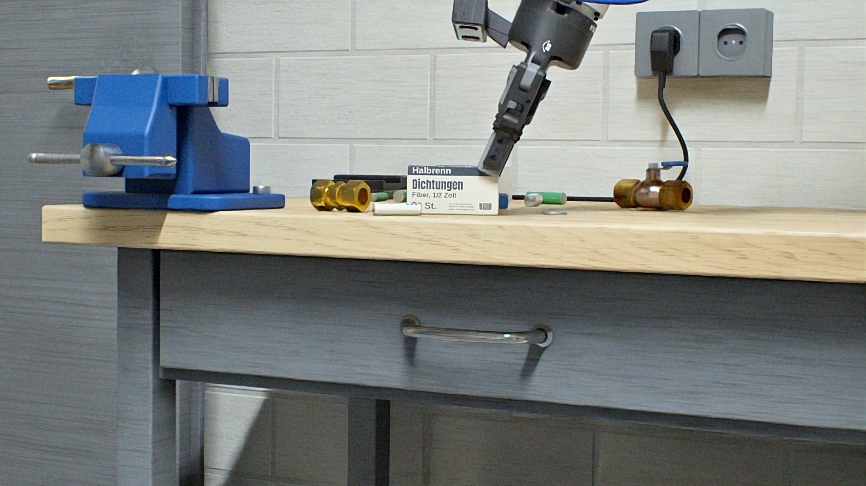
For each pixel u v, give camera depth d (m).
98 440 2.020
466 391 1.256
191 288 1.376
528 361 1.229
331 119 1.996
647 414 1.200
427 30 1.926
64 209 1.368
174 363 1.389
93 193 1.347
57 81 1.939
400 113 1.950
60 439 2.053
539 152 1.865
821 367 1.123
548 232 1.156
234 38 2.058
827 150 1.708
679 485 1.805
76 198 2.019
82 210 1.358
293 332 1.329
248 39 2.048
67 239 1.368
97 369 2.015
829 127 1.705
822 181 1.712
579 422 1.861
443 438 1.945
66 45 2.014
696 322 1.164
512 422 1.901
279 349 1.337
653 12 1.742
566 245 1.150
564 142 1.852
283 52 2.026
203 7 1.938
